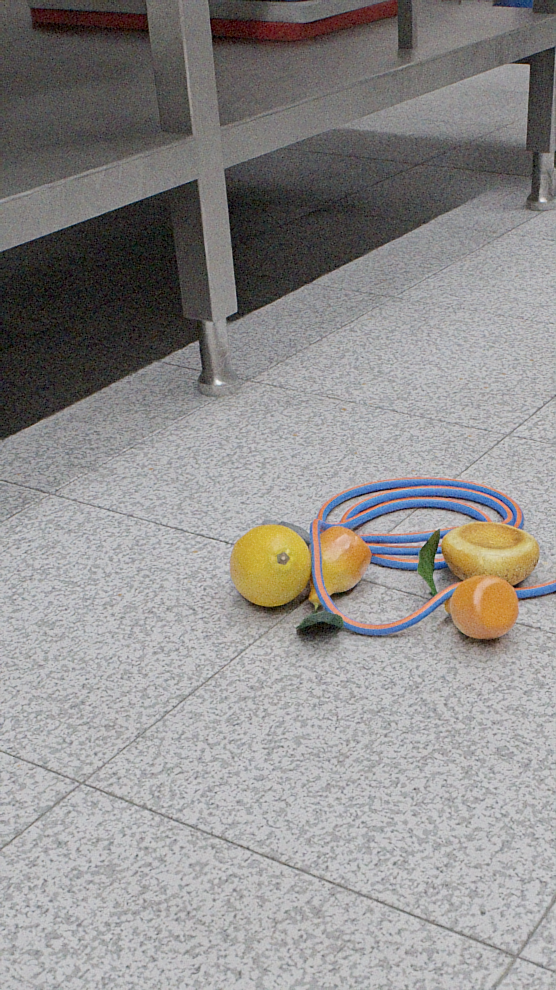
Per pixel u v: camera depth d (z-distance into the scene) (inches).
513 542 36.32
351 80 50.55
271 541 34.75
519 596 36.42
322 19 59.61
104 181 40.28
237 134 45.12
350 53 55.66
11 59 56.65
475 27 60.66
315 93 48.59
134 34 61.60
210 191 44.81
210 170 44.47
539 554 36.60
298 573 35.11
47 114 46.68
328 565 35.98
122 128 44.40
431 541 36.35
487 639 34.49
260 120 45.97
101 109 47.17
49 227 38.90
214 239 45.82
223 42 58.96
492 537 36.79
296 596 36.14
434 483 42.38
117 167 40.58
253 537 35.04
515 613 34.03
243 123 45.25
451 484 42.26
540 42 62.60
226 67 53.63
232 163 45.37
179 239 46.02
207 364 48.93
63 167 39.97
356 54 55.41
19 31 63.34
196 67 42.26
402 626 34.90
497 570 35.72
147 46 58.59
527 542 36.30
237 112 46.10
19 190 37.78
